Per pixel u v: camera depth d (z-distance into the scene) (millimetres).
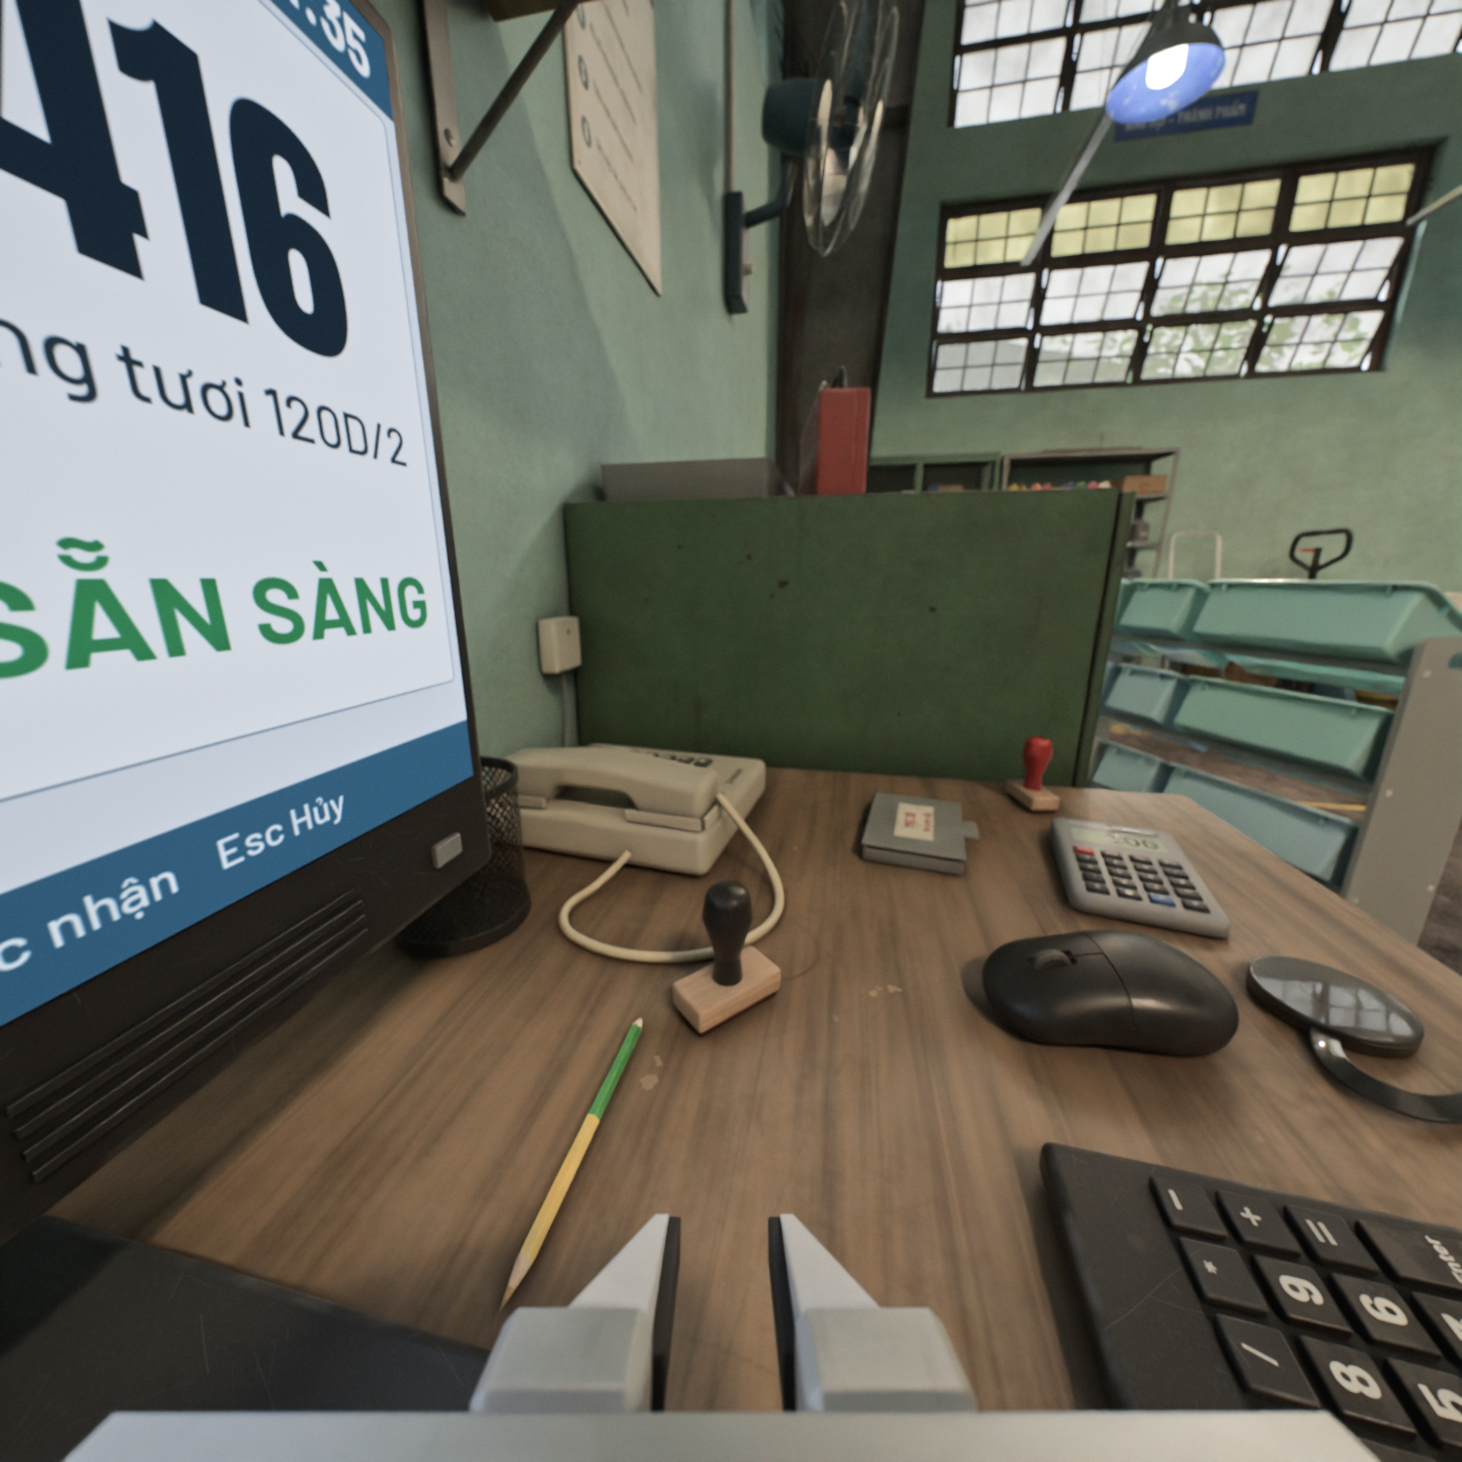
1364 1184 205
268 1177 208
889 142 2137
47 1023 124
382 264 199
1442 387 4136
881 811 493
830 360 2357
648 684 686
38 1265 171
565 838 434
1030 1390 154
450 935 326
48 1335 155
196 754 149
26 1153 121
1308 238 4148
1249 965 307
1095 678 584
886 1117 231
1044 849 457
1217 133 4049
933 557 585
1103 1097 240
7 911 117
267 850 170
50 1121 126
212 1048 157
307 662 179
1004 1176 208
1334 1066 248
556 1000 295
